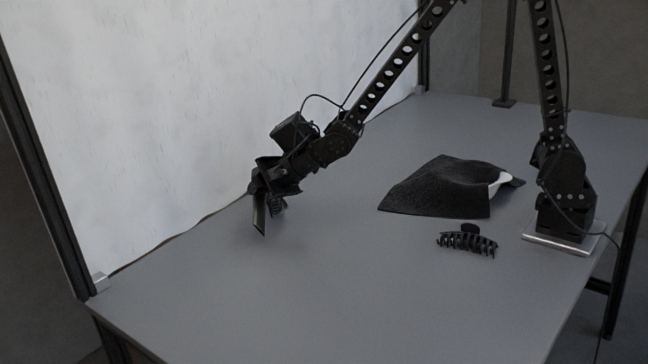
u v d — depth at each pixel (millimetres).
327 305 912
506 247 1009
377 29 1598
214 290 979
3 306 1683
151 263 1077
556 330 810
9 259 1662
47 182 881
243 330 877
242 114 1245
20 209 1651
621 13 1981
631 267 2122
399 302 901
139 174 1061
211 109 1158
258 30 1213
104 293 1003
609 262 2162
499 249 1006
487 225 1082
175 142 1103
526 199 1157
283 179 1068
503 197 1174
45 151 899
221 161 1217
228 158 1236
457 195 1110
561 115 908
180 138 1116
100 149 974
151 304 960
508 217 1101
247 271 1021
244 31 1184
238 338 861
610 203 1110
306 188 1302
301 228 1141
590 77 2146
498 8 2269
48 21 851
